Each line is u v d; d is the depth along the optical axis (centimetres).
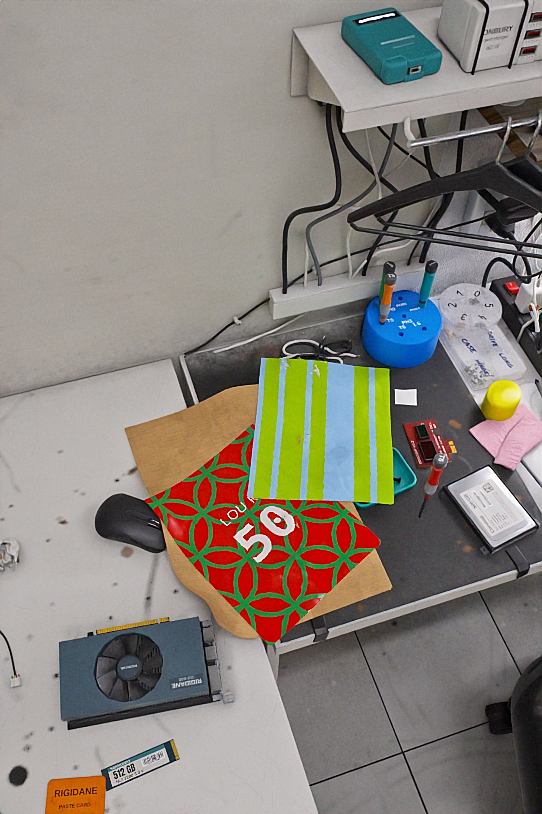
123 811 78.7
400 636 166.4
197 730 83.4
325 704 157.9
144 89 79.3
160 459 103.1
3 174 81.8
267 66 81.6
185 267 100.6
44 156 81.7
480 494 99.4
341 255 108.1
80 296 98.8
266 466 102.1
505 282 119.1
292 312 110.2
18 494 99.8
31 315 98.8
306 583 92.3
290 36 79.7
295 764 81.6
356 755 152.3
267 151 90.2
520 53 74.8
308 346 114.8
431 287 109.4
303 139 90.4
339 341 114.8
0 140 78.7
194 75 79.8
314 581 92.4
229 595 91.8
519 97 76.1
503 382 107.4
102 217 90.2
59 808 78.6
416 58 72.1
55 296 97.5
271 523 96.7
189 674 83.0
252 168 91.4
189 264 100.4
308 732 154.7
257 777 80.8
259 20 77.3
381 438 104.5
